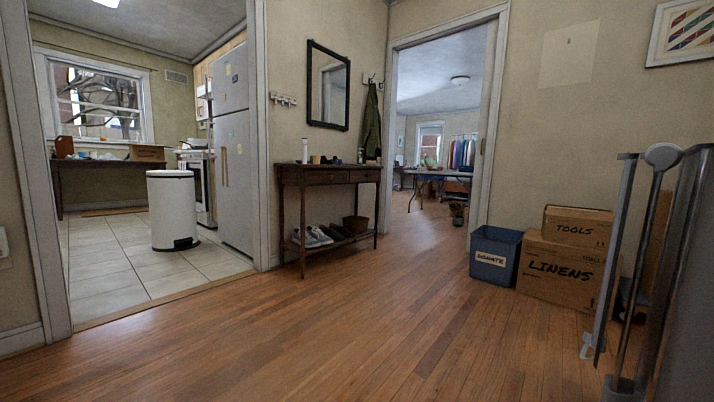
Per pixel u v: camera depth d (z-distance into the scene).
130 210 3.619
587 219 1.416
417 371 0.968
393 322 1.265
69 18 3.129
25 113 0.932
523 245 1.577
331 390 0.875
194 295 1.454
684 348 0.534
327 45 2.008
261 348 1.060
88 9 2.922
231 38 3.383
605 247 1.384
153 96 4.028
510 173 1.984
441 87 5.365
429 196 5.709
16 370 0.914
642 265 0.671
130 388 0.858
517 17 1.866
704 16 1.321
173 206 2.111
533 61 1.827
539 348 1.115
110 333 1.120
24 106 0.929
